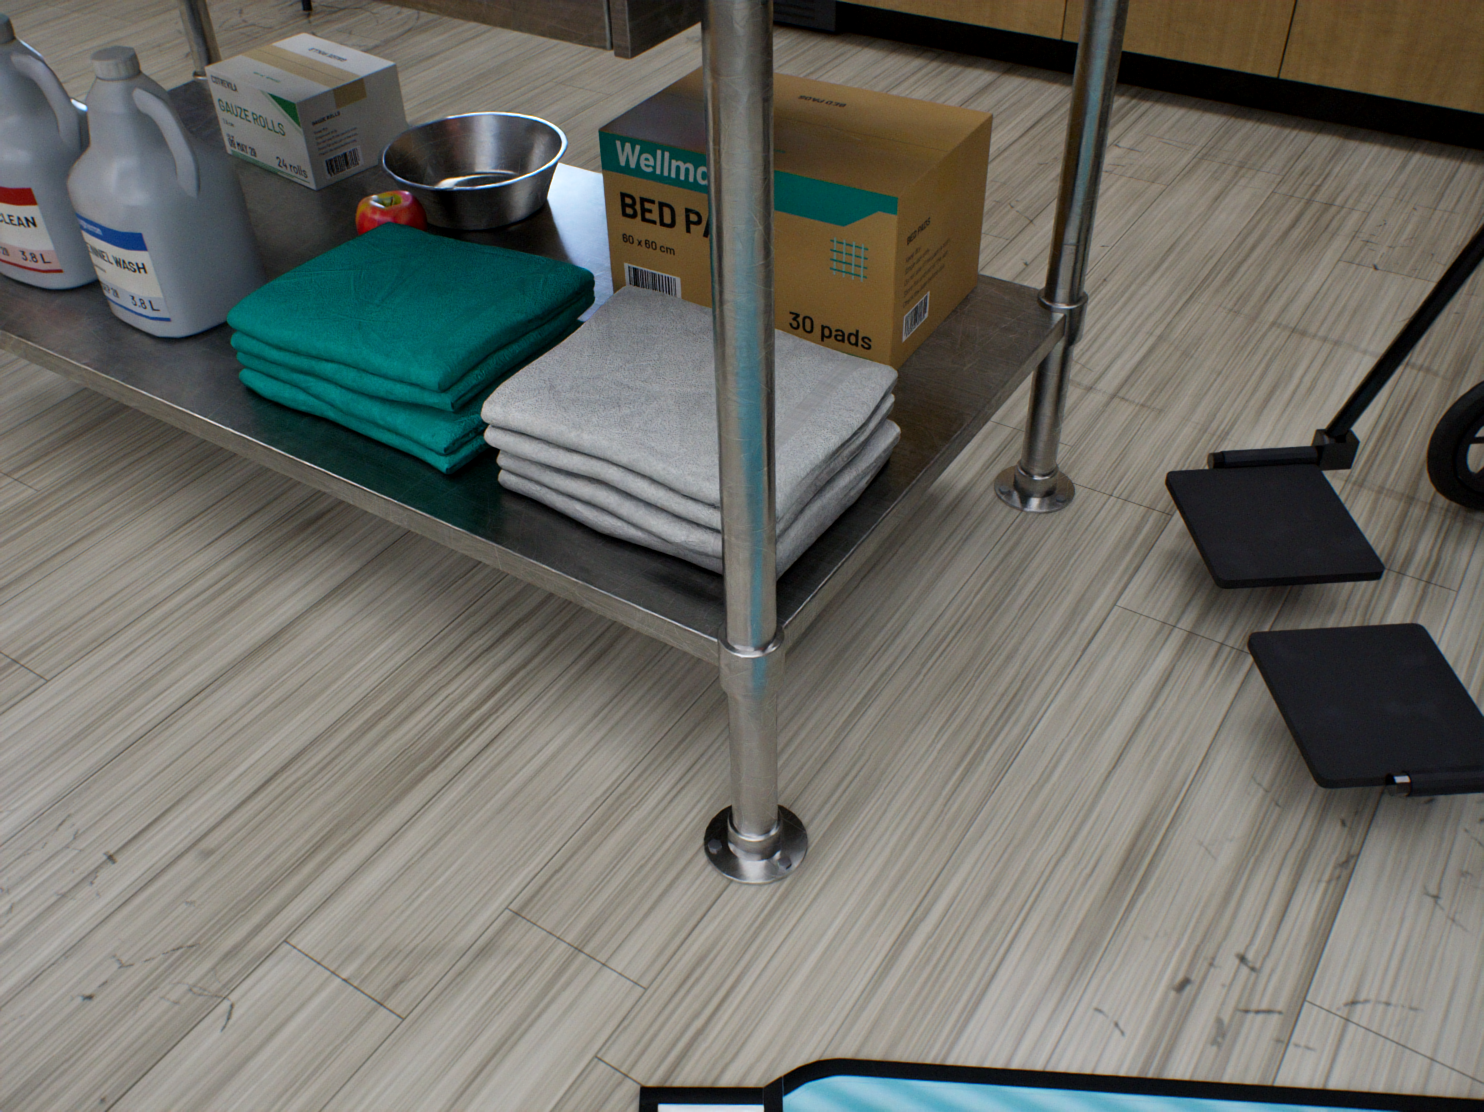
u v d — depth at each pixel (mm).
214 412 1369
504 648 1466
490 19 822
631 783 1314
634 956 1166
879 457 1221
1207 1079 1064
